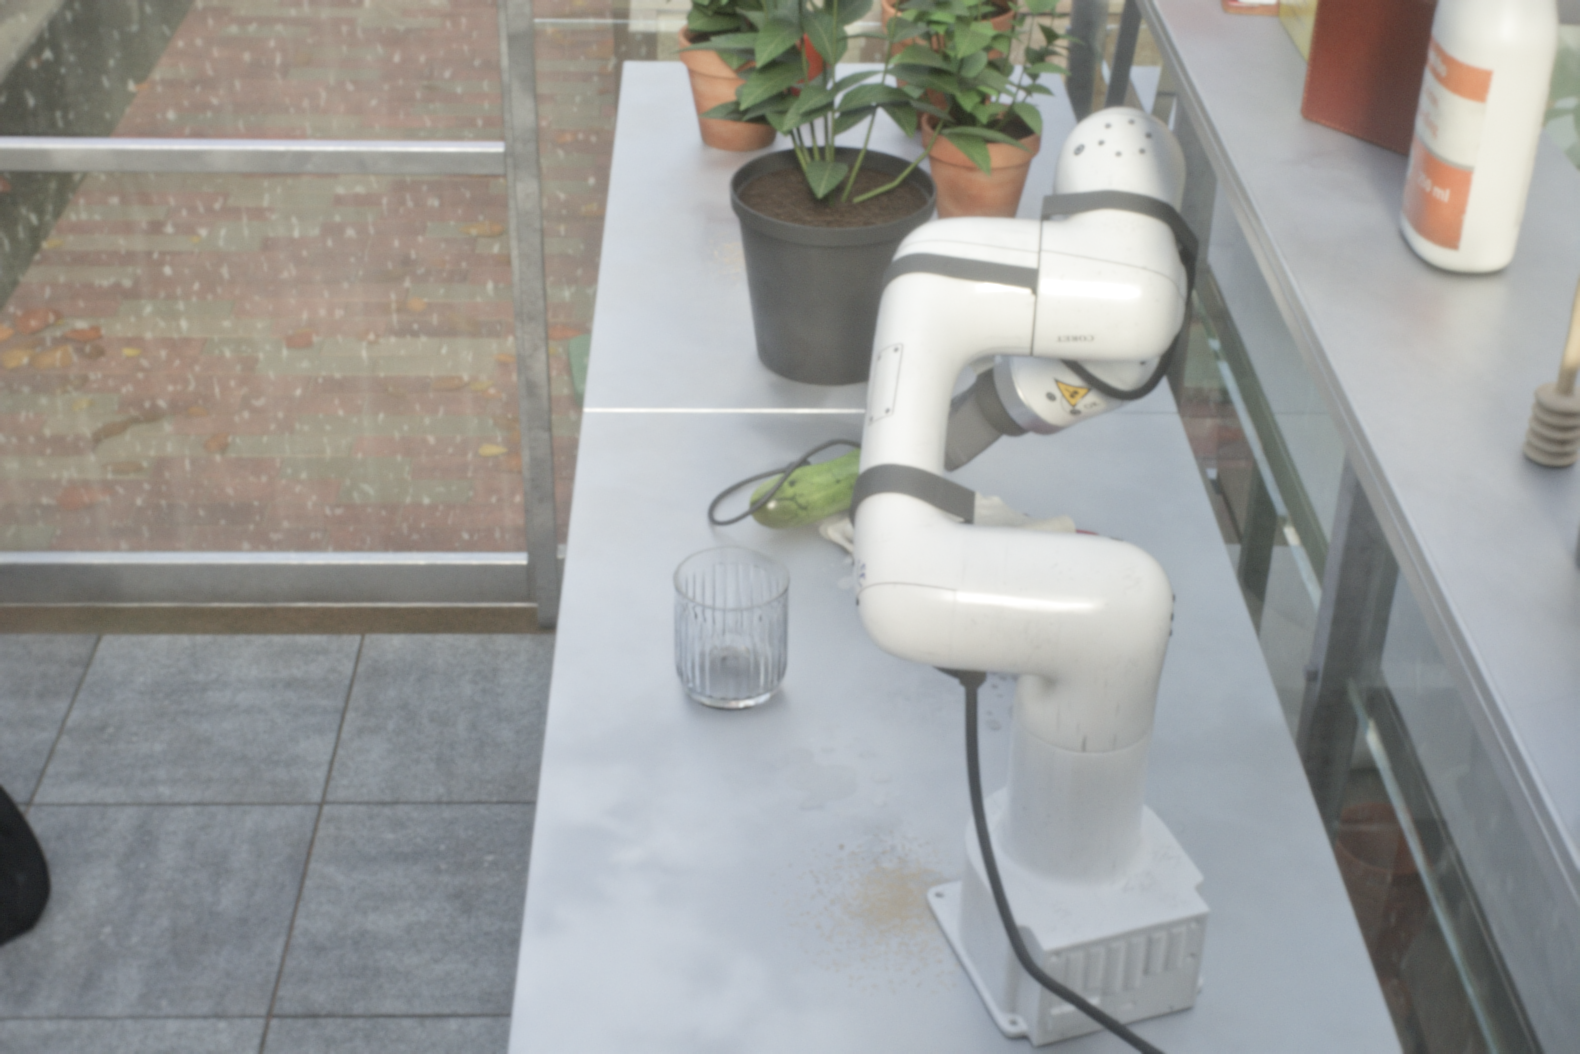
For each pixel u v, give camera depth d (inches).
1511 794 25.84
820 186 70.51
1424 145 36.90
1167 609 46.77
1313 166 40.97
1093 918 48.94
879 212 74.10
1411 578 29.65
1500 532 30.19
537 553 117.88
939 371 49.09
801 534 67.76
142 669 116.56
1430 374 34.07
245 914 100.74
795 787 57.33
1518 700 26.91
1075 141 51.88
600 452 71.73
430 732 112.41
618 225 86.72
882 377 48.91
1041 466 71.56
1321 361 34.19
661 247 85.09
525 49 103.15
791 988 51.09
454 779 109.24
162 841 104.91
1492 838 74.00
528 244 108.39
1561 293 36.60
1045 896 49.52
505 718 113.54
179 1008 95.62
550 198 169.33
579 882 54.04
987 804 52.23
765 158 76.78
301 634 119.81
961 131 72.57
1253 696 61.13
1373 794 95.20
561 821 55.98
